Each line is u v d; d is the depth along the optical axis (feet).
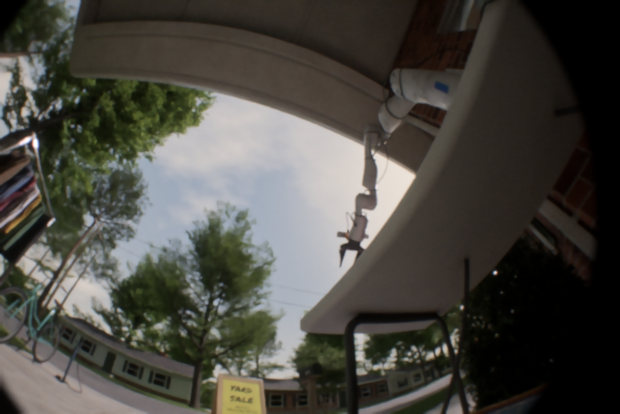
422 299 1.483
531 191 0.782
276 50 4.614
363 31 4.497
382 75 5.348
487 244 1.110
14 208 2.496
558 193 0.777
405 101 1.717
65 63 7.033
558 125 0.427
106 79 10.757
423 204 0.900
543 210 1.074
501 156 0.682
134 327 60.012
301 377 8.534
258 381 6.125
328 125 6.683
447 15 2.438
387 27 4.246
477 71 0.485
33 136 2.901
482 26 0.371
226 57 5.245
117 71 5.064
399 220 1.000
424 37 3.374
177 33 4.161
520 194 0.811
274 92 5.978
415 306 1.550
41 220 3.941
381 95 5.180
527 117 0.498
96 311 58.708
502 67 0.405
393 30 4.269
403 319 1.556
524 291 1.391
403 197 1.008
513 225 0.995
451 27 2.560
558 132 0.453
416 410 5.039
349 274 1.314
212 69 5.459
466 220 0.959
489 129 0.614
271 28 4.681
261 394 5.581
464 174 0.783
